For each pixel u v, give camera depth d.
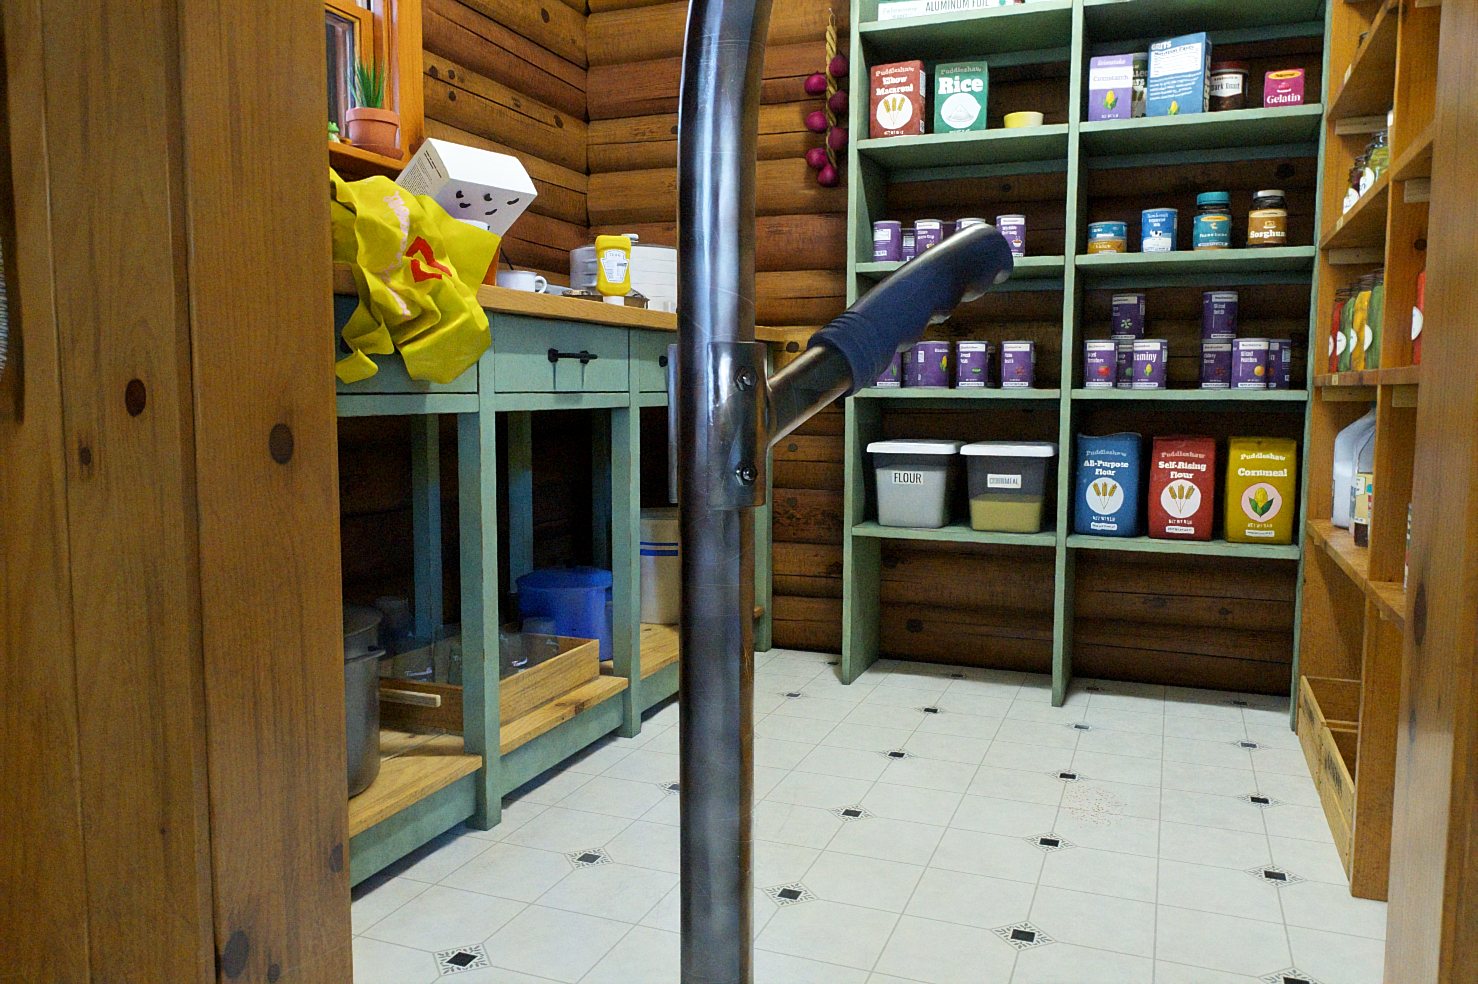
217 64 0.900
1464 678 0.590
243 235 0.932
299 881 1.021
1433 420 0.670
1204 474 2.480
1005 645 2.924
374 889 1.639
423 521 2.492
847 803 1.986
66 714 0.983
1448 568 0.619
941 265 0.493
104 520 0.946
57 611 0.977
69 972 1.011
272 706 0.982
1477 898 0.582
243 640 0.948
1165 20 2.530
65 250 0.936
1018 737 2.366
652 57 3.171
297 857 1.017
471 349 1.588
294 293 0.988
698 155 0.420
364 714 1.660
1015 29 2.598
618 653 2.339
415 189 1.756
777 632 3.160
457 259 1.642
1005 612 2.941
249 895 0.965
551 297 1.923
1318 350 2.308
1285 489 2.425
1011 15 2.501
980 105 2.643
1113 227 2.483
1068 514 2.584
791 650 3.140
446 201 1.756
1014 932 1.518
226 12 0.907
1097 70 2.481
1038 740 2.346
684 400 0.433
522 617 2.474
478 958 1.443
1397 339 1.547
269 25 0.949
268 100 0.952
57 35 0.919
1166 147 2.615
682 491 0.438
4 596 1.000
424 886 1.650
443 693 1.950
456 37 2.661
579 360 2.084
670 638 2.707
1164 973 1.413
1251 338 2.417
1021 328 2.852
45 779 1.001
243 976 0.962
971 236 0.508
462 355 1.582
